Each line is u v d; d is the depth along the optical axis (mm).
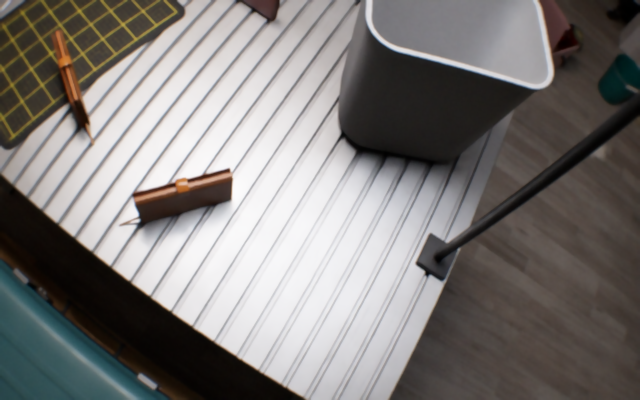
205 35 948
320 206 856
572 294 1771
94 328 1037
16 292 792
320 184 870
